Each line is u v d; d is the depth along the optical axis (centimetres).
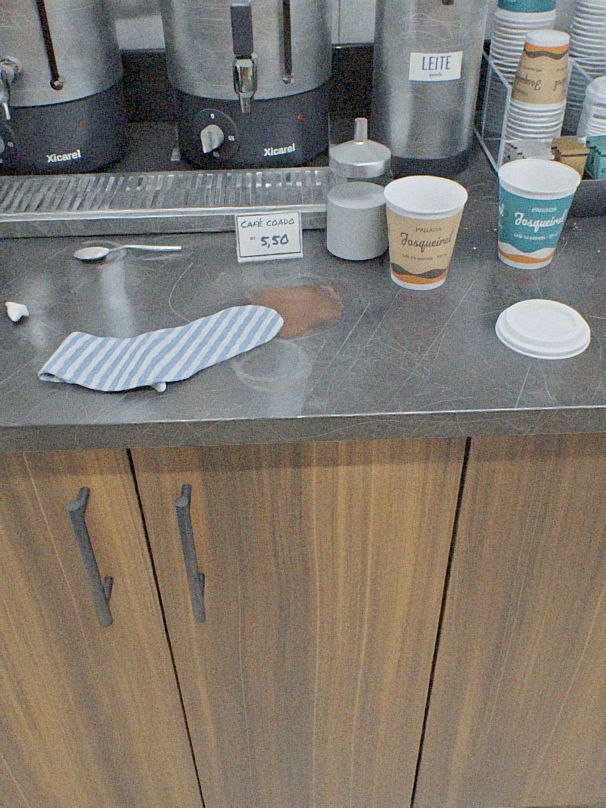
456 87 93.6
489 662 92.1
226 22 88.5
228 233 90.3
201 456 70.0
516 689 96.0
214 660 90.0
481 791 112.8
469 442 70.7
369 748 104.0
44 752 101.8
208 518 75.1
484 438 69.7
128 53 112.7
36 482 71.4
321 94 99.4
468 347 72.1
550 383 67.8
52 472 70.6
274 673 92.1
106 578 79.7
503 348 71.9
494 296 78.8
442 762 107.0
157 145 111.5
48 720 97.0
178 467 70.8
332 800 113.1
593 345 72.0
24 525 74.9
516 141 93.4
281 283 81.5
